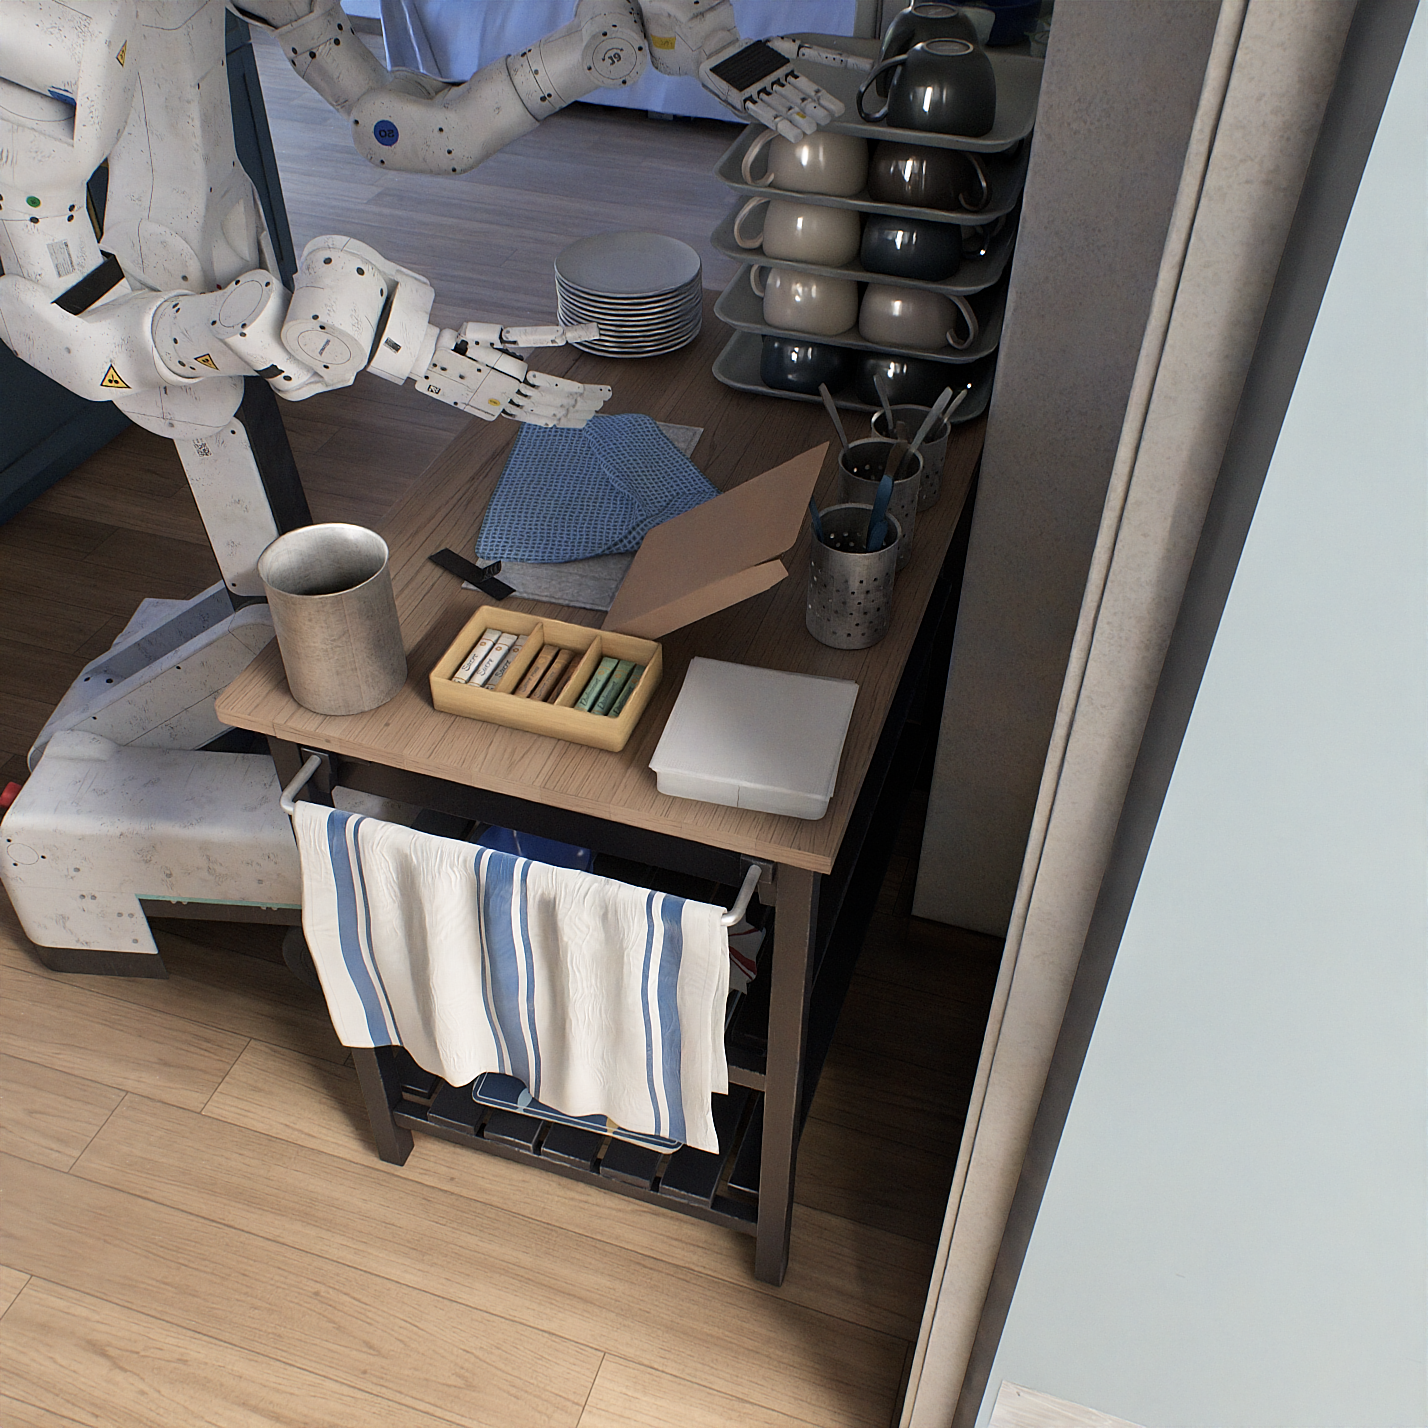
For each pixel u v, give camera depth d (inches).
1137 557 31.97
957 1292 54.69
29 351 56.51
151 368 54.57
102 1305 72.49
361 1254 74.51
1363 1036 36.48
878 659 58.16
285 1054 83.59
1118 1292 47.53
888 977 88.19
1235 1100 39.59
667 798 52.05
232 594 75.99
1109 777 36.25
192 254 61.11
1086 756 36.05
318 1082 82.19
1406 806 31.59
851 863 70.30
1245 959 36.07
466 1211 76.33
